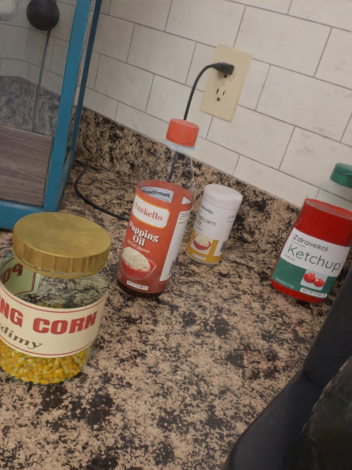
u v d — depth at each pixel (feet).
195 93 2.606
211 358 1.558
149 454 1.144
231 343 1.667
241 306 1.925
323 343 1.336
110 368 1.385
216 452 1.205
